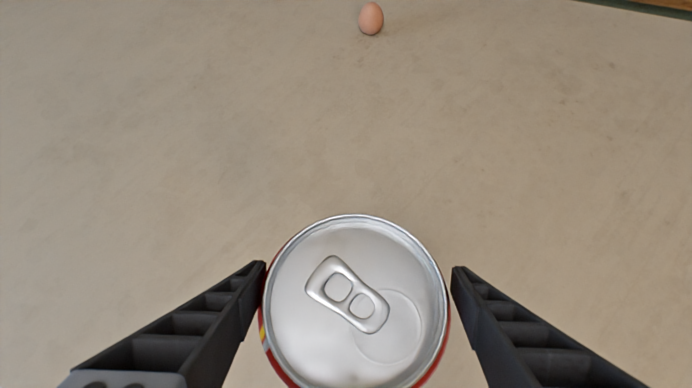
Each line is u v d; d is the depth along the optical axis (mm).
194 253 529
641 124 594
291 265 137
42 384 466
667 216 532
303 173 575
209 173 579
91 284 515
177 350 93
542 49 660
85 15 725
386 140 594
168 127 615
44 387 465
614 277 500
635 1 749
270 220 546
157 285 512
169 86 650
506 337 95
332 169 576
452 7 707
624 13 689
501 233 528
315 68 657
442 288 131
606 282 498
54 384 466
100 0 741
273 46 680
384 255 139
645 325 475
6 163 596
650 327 474
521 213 540
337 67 657
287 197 559
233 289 129
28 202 568
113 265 525
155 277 517
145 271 520
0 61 683
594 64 644
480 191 555
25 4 742
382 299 131
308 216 546
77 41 698
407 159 580
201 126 615
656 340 468
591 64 644
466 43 671
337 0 723
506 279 503
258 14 714
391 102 624
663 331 472
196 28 703
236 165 584
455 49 666
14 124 626
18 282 519
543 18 690
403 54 664
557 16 691
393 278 135
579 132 591
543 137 589
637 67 639
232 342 110
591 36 669
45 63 678
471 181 562
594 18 687
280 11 715
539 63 648
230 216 550
